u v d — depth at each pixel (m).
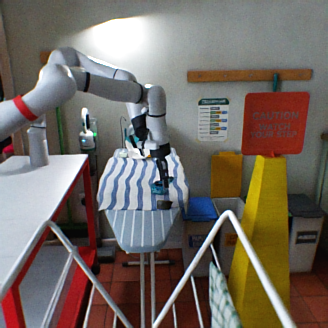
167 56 2.015
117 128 2.151
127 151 1.925
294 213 2.010
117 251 2.429
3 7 1.887
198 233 2.011
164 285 2.063
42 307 1.473
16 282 0.877
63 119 2.116
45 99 0.862
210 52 2.018
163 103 1.048
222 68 2.053
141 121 1.291
